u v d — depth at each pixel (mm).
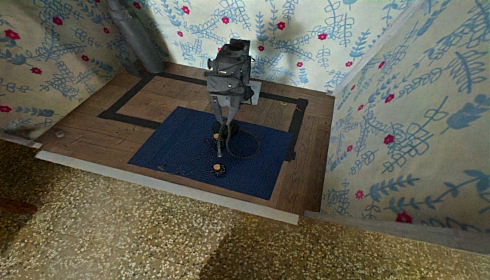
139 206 1092
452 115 212
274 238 1034
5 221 1011
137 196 1124
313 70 603
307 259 986
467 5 252
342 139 474
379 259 1004
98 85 625
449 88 230
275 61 606
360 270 971
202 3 481
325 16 438
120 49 652
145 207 1090
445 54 256
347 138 449
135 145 516
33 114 485
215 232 1035
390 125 312
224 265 951
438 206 189
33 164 1203
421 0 356
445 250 1046
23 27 408
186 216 1075
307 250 1010
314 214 426
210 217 1078
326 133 577
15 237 972
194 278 915
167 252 970
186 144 524
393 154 279
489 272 997
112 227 1022
